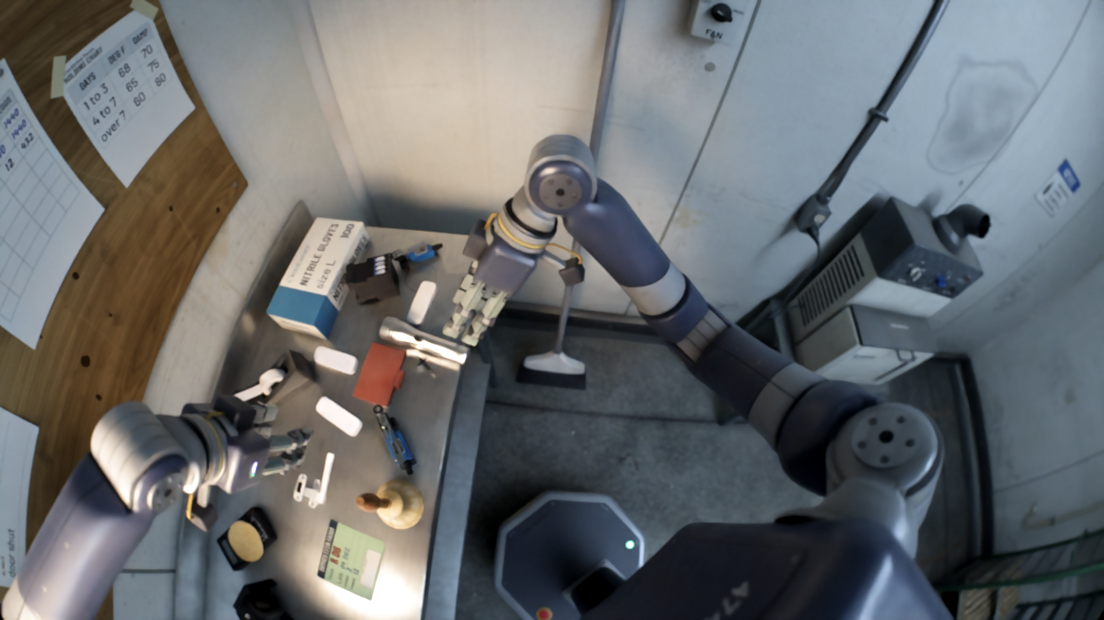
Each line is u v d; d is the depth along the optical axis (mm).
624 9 529
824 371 971
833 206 833
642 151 812
